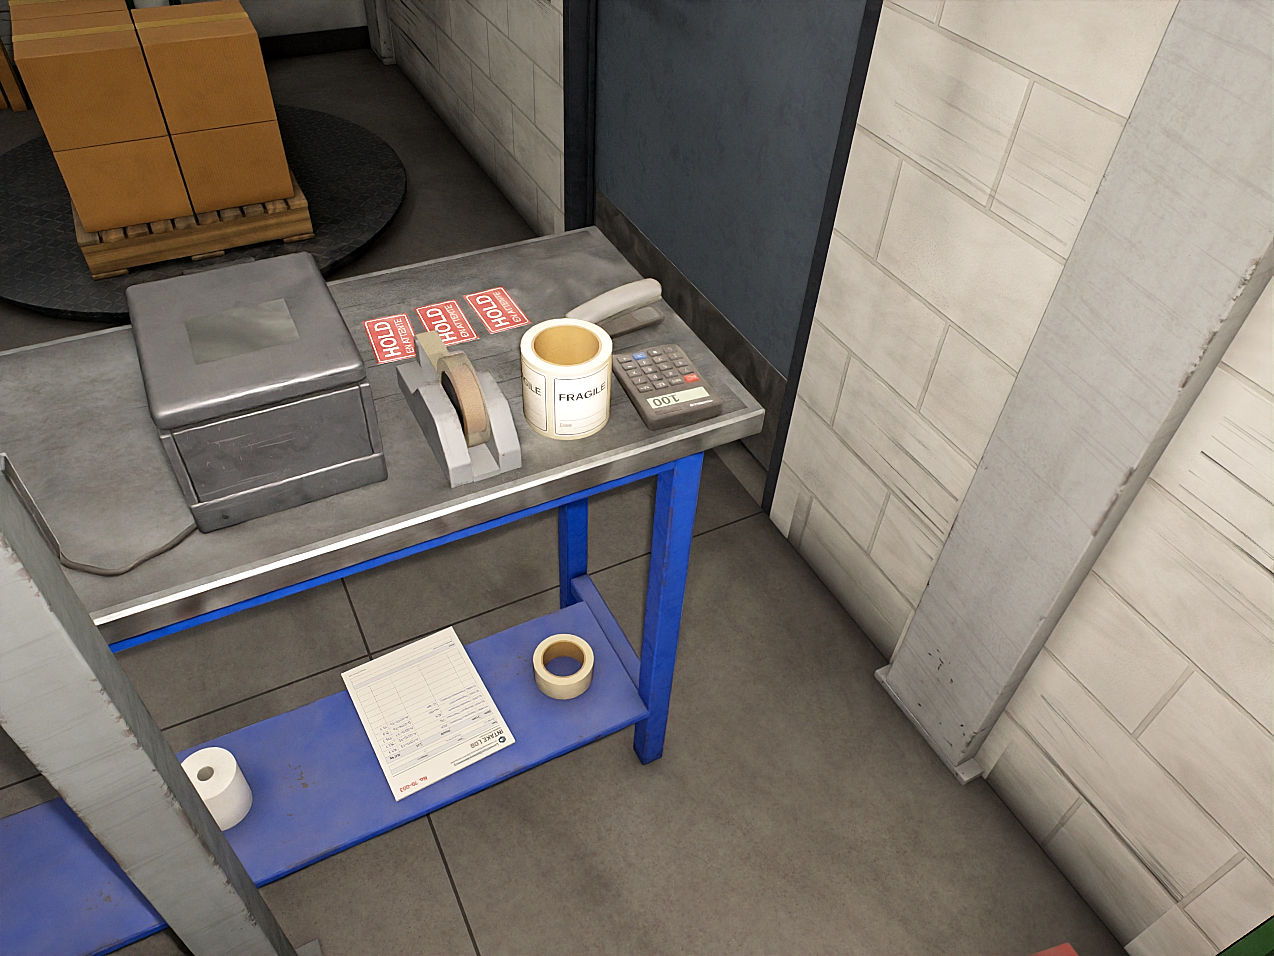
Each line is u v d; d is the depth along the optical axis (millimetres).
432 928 1546
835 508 1989
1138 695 1384
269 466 928
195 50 2511
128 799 898
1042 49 1210
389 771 1529
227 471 909
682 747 1811
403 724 1593
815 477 2025
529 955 1523
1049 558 1398
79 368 1132
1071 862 1632
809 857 1665
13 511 696
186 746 1761
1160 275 1101
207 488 911
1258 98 946
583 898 1594
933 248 1496
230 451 895
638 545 2187
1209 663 1256
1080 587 1425
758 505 2301
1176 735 1342
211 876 1054
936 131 1417
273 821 1463
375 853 1632
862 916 1595
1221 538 1185
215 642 1934
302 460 943
